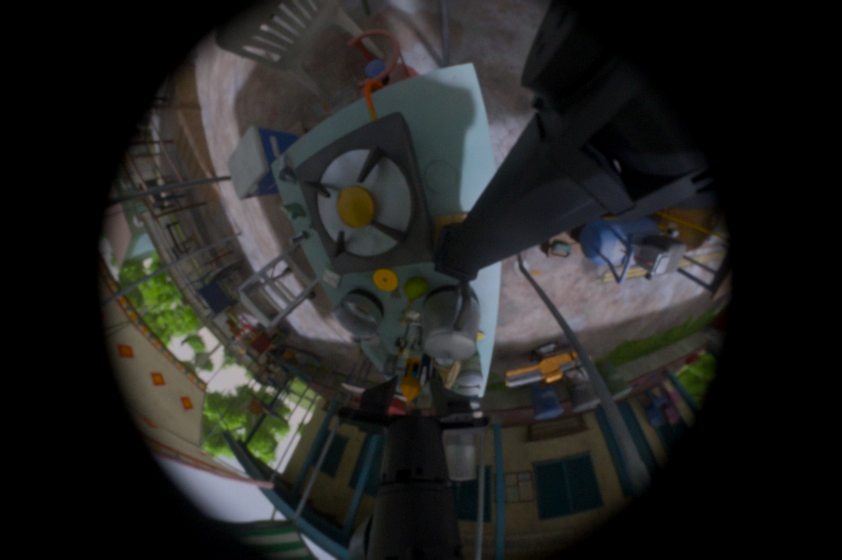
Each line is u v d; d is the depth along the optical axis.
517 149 0.062
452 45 0.414
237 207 1.300
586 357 0.388
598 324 1.183
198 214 1.527
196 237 2.019
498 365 1.823
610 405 0.220
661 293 0.739
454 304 0.357
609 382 1.180
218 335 3.543
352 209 0.263
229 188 1.168
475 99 0.195
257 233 1.448
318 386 3.192
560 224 0.066
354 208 0.261
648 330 1.013
